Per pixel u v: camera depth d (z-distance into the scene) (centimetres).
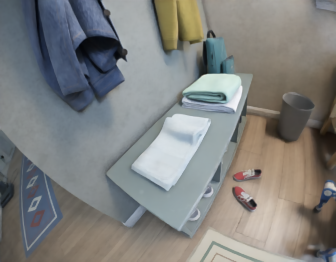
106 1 32.2
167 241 59.7
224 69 74.8
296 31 53.5
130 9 40.4
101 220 75.9
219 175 68.4
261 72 90.4
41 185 114.3
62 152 35.6
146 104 61.2
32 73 23.7
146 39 51.3
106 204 53.4
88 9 18.1
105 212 53.4
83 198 43.7
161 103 69.3
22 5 10.3
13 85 20.3
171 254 53.6
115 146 52.6
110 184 53.7
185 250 54.0
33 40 16.2
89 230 70.5
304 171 62.3
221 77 64.6
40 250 55.1
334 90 55.1
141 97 57.9
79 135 39.7
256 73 93.6
